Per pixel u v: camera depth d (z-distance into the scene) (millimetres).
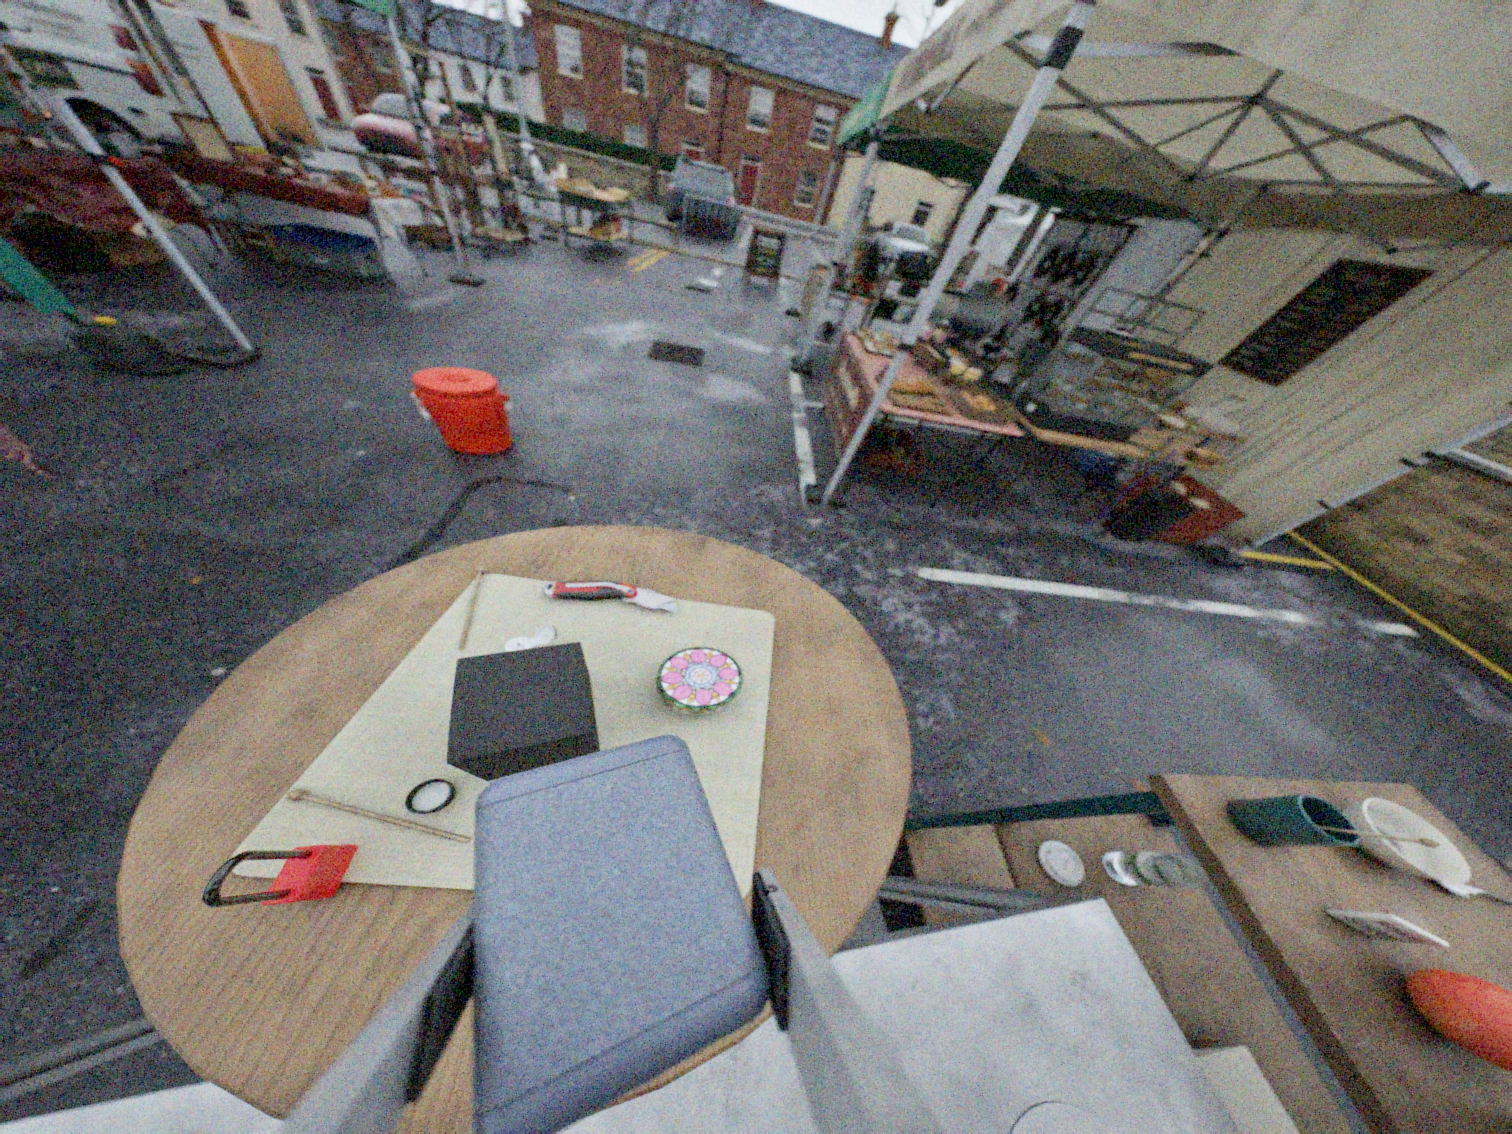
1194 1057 441
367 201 3467
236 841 316
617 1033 90
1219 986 749
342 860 309
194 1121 311
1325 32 1081
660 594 554
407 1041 79
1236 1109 617
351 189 3556
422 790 356
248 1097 240
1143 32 2263
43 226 2921
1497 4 1040
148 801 323
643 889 109
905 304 9421
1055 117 2960
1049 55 1123
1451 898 538
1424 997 427
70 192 2664
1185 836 555
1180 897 846
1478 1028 396
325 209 3511
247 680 399
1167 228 3987
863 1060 72
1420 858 552
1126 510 2812
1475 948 497
